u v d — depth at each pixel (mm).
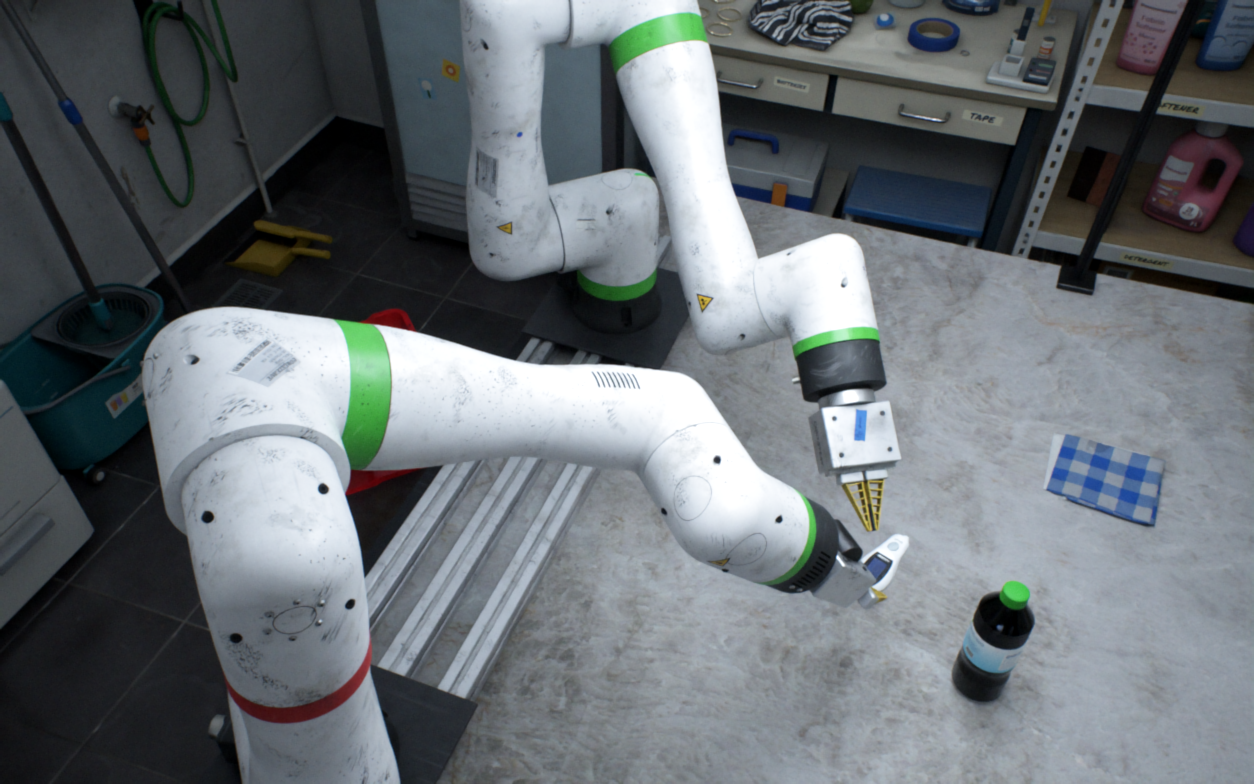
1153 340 1856
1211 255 2522
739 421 1716
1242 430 1712
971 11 2602
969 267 1996
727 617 1458
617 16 1322
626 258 1691
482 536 1500
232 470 722
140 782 2154
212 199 3232
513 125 1414
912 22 2592
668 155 1337
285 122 3463
